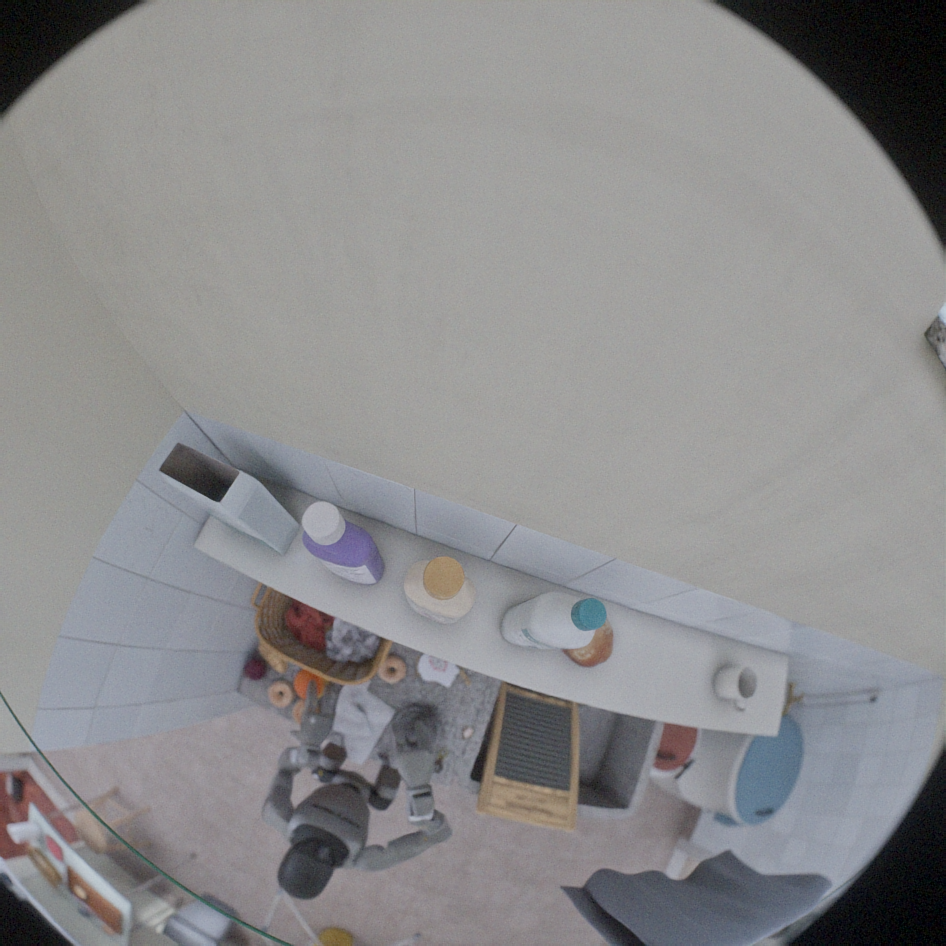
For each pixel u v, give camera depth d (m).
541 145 0.101
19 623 0.272
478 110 0.094
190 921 0.729
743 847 0.796
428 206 0.145
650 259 0.127
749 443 0.187
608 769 1.011
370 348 0.258
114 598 0.463
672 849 1.222
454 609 0.420
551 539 0.451
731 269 0.109
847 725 0.661
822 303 0.090
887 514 0.143
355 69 0.083
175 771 1.418
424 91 0.091
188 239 0.196
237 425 0.495
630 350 0.177
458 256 0.167
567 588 0.609
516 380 0.235
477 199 0.135
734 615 0.449
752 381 0.151
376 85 0.090
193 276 0.233
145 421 0.449
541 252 0.149
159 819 1.247
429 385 0.274
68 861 0.506
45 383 0.264
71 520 0.356
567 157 0.102
